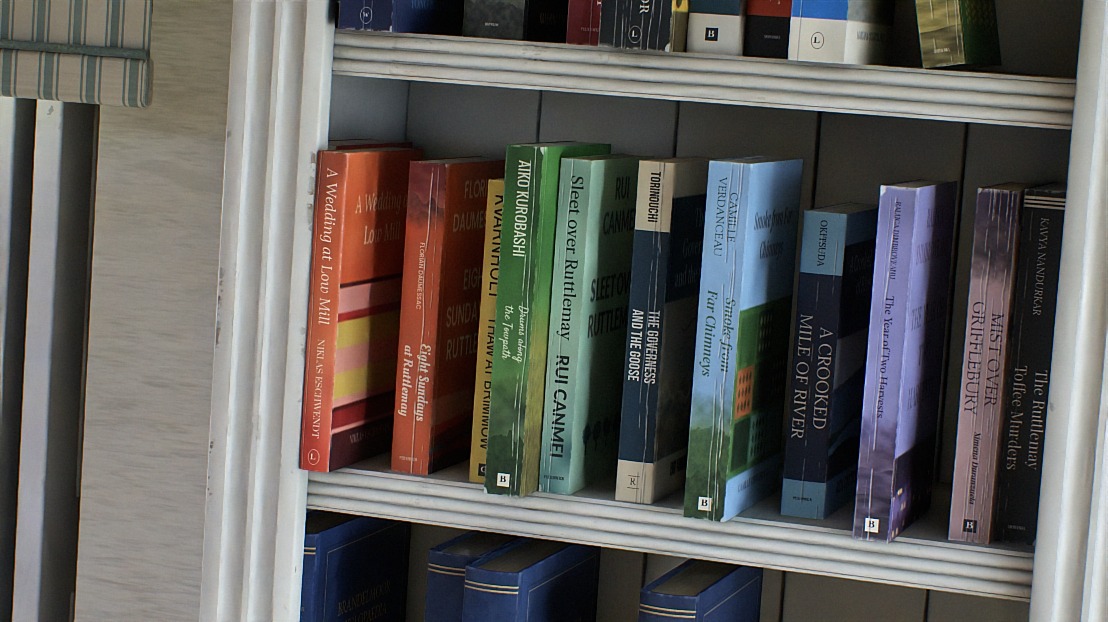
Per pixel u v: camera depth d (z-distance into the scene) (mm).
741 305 1490
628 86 1518
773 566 1516
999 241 1474
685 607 1509
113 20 1792
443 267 1582
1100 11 1416
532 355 1530
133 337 1881
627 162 1603
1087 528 1442
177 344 1870
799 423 1530
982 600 1692
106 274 1883
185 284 1865
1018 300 1486
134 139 1868
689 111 1727
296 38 1567
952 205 1563
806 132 1704
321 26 1557
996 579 1475
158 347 1875
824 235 1516
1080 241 1429
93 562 1904
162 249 1868
